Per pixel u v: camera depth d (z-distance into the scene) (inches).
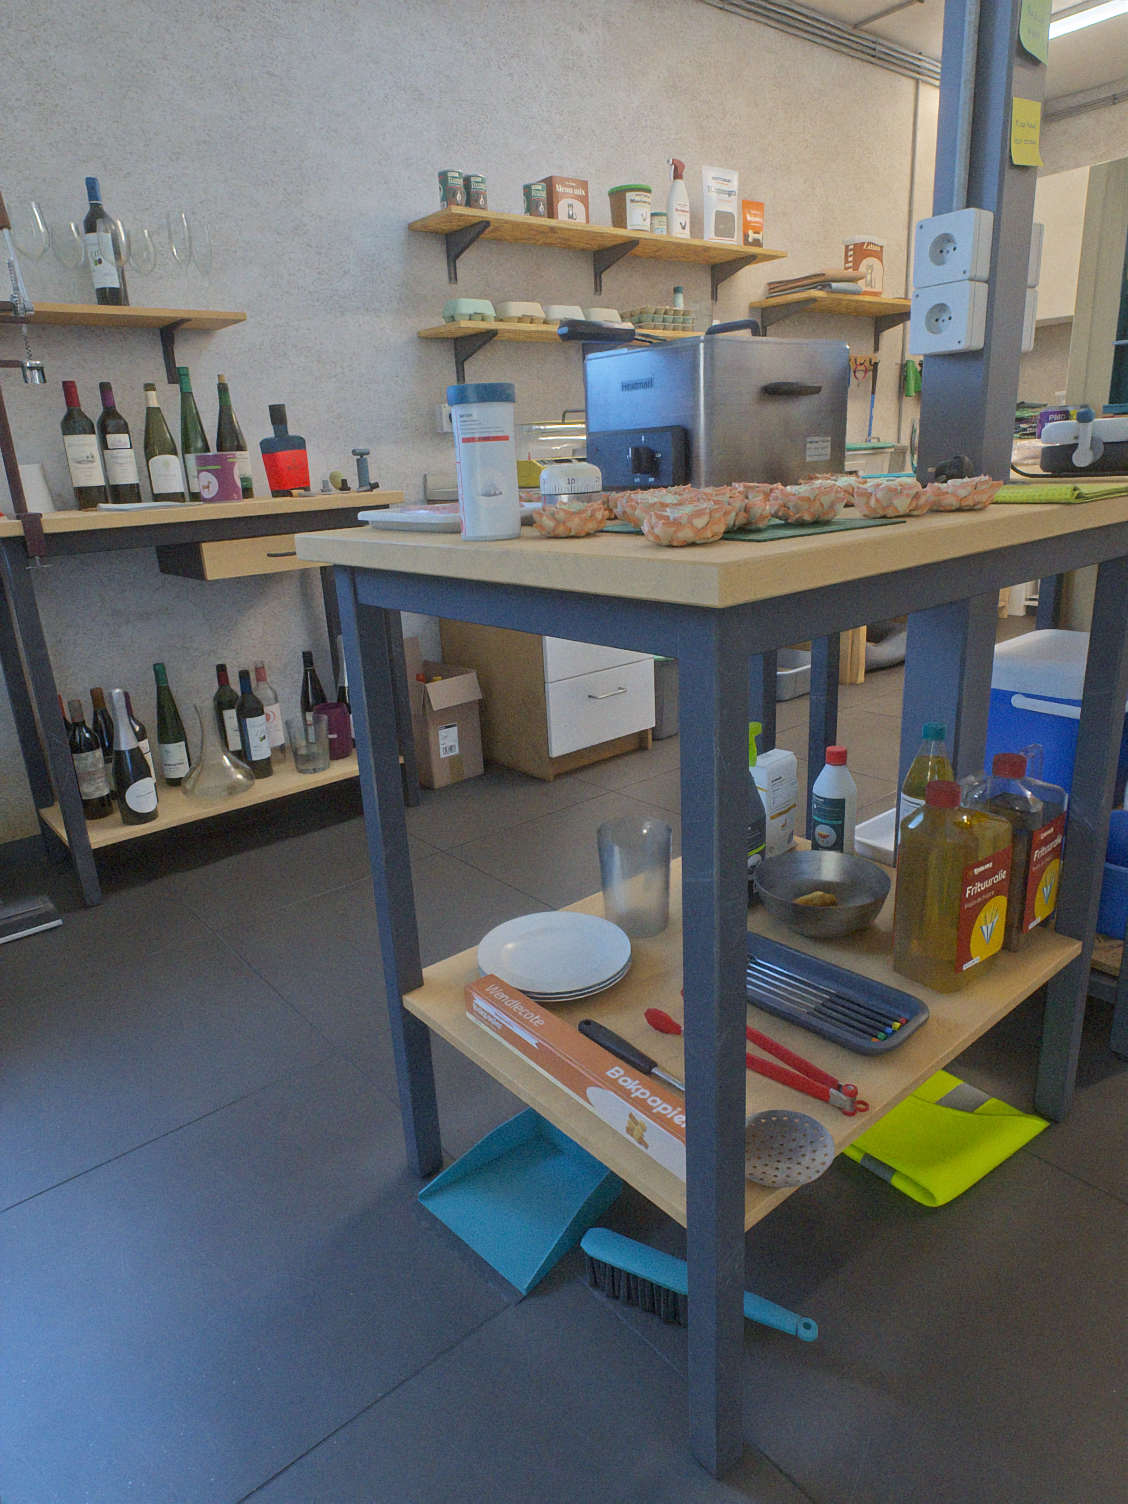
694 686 27.25
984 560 35.40
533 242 121.98
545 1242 47.56
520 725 116.38
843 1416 38.42
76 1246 49.09
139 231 93.93
